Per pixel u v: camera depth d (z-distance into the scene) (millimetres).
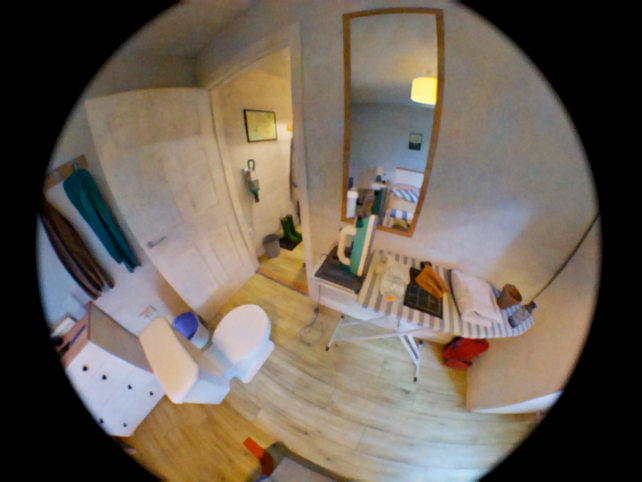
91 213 355
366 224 550
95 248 441
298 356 1103
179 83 565
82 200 291
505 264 505
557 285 280
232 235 1422
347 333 1259
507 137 271
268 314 1424
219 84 674
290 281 1772
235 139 1262
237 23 321
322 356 1102
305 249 1160
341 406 778
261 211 1948
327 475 376
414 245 751
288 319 1386
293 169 2133
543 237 320
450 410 582
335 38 329
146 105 399
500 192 393
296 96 556
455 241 620
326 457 483
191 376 364
